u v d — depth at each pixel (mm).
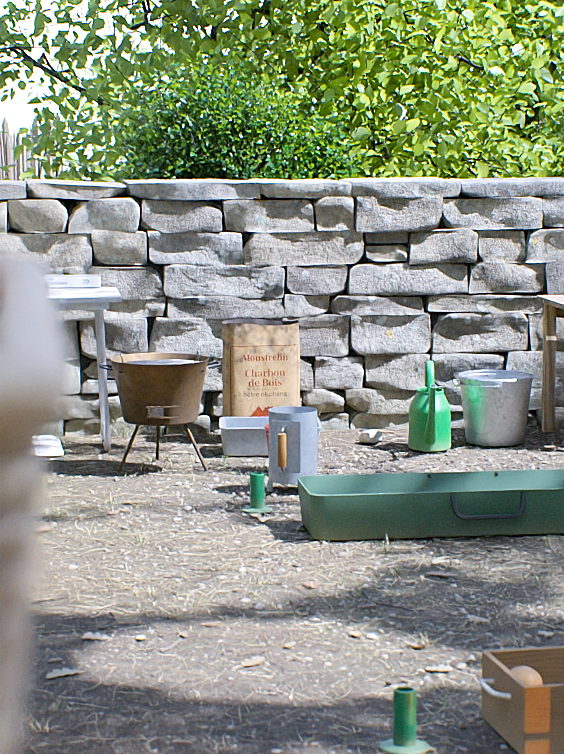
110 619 4459
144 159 8177
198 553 5155
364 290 7141
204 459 6564
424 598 4666
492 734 3617
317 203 7073
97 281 6846
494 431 6790
